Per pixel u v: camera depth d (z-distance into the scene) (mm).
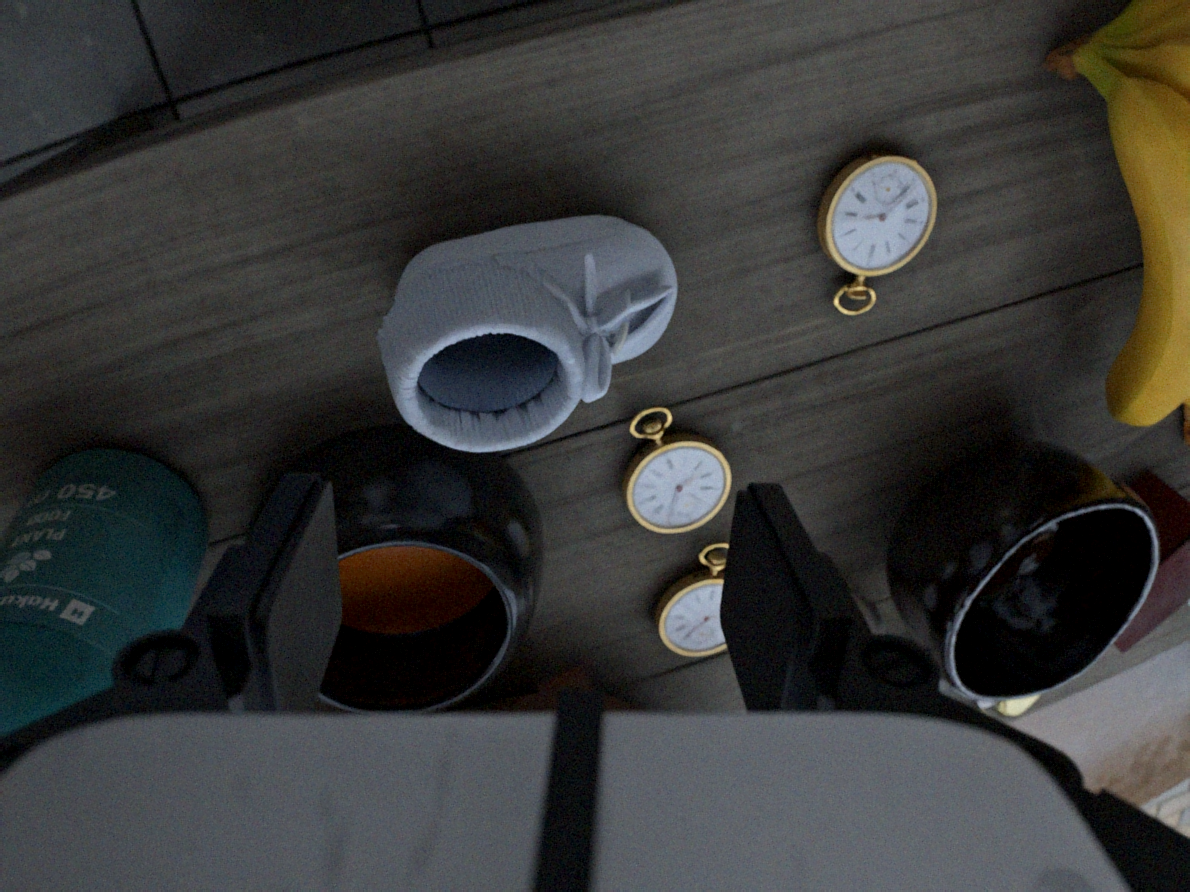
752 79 294
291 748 69
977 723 104
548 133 288
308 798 64
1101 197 349
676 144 299
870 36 296
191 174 269
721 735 74
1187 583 414
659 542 384
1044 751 97
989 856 63
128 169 263
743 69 292
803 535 128
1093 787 1191
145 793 63
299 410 316
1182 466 444
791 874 61
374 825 63
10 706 193
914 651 109
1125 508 326
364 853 60
